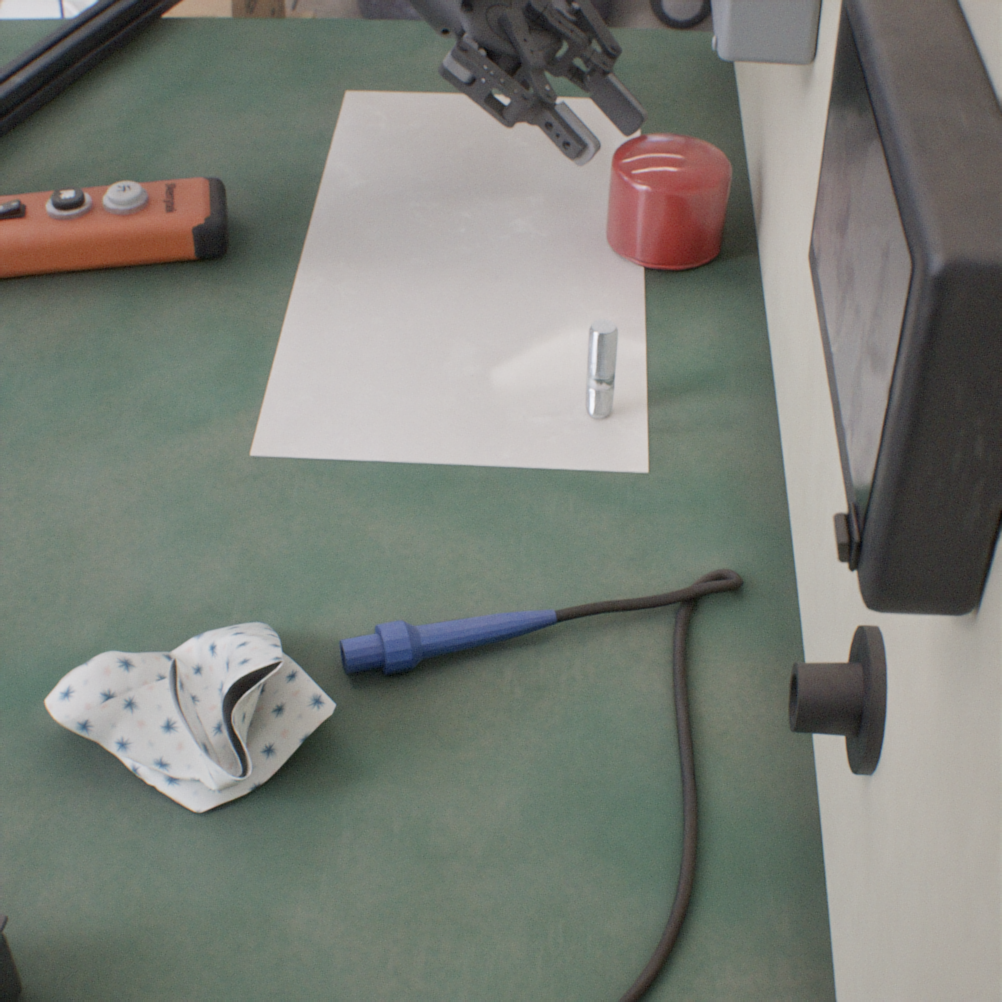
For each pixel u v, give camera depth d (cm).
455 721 78.5
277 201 112.4
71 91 124.5
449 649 80.5
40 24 133.4
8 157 117.0
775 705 79.5
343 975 68.1
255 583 85.2
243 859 72.4
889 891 58.1
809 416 83.3
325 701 76.2
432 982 67.9
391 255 107.4
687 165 103.7
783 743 77.7
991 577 46.7
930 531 45.8
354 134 119.1
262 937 69.4
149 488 90.5
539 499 90.2
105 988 67.3
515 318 102.3
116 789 75.1
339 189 113.4
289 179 114.5
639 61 128.4
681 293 104.8
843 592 71.2
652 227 104.3
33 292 104.3
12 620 82.9
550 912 70.6
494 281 105.3
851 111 51.7
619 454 92.9
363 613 83.7
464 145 118.0
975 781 47.2
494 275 105.8
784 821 74.3
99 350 99.8
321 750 77.1
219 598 84.3
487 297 104.0
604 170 115.7
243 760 75.0
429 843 73.3
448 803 74.9
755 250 108.6
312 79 125.6
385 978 68.0
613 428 94.6
